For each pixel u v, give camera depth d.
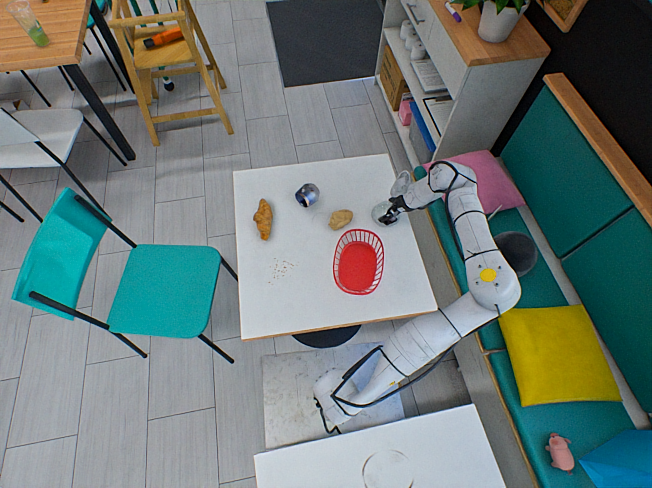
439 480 0.870
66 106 2.555
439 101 1.958
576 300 1.422
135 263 1.463
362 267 1.136
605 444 1.137
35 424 1.596
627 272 1.180
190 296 1.395
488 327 1.326
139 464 1.523
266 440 1.029
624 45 1.135
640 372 1.193
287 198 1.265
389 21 2.253
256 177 1.310
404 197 1.042
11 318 1.825
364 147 2.366
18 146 1.765
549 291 1.392
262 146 2.372
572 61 1.331
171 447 1.553
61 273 1.168
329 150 2.354
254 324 1.052
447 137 1.747
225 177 2.250
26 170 2.280
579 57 1.300
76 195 1.200
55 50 1.664
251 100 2.580
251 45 2.883
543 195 1.496
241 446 1.554
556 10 1.348
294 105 2.555
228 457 1.535
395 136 2.412
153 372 1.699
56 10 1.818
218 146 2.372
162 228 2.075
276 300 1.087
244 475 1.504
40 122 1.842
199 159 2.320
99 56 2.821
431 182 0.916
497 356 1.277
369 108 2.539
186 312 1.365
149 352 1.744
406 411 1.618
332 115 2.507
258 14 3.087
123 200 2.169
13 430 1.585
